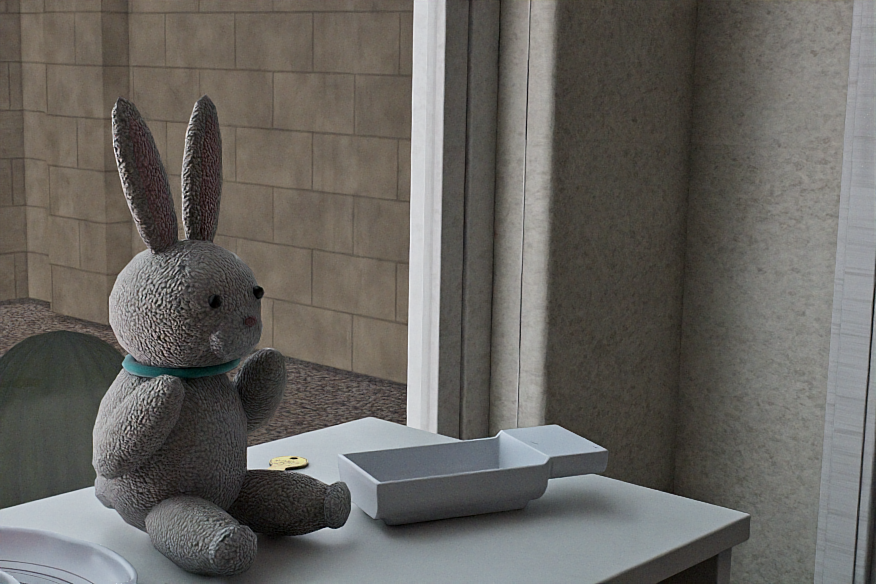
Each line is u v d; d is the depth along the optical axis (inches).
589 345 56.49
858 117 54.37
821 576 57.81
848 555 56.77
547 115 52.98
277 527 33.37
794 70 56.65
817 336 57.31
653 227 58.86
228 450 32.59
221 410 32.72
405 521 34.94
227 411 32.88
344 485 33.57
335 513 33.14
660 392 60.93
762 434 59.51
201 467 32.11
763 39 57.40
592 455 36.44
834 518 56.99
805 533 58.69
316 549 33.13
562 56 52.75
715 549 35.17
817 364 57.45
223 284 31.59
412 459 37.24
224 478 32.57
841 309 55.88
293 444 41.89
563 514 36.00
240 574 31.46
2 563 31.52
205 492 32.33
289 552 32.90
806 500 58.49
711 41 58.99
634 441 59.89
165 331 31.09
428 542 33.75
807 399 57.93
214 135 33.27
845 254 55.50
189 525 30.75
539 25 52.61
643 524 35.36
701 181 60.07
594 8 53.85
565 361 55.40
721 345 60.34
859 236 54.90
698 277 60.71
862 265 54.95
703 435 61.45
